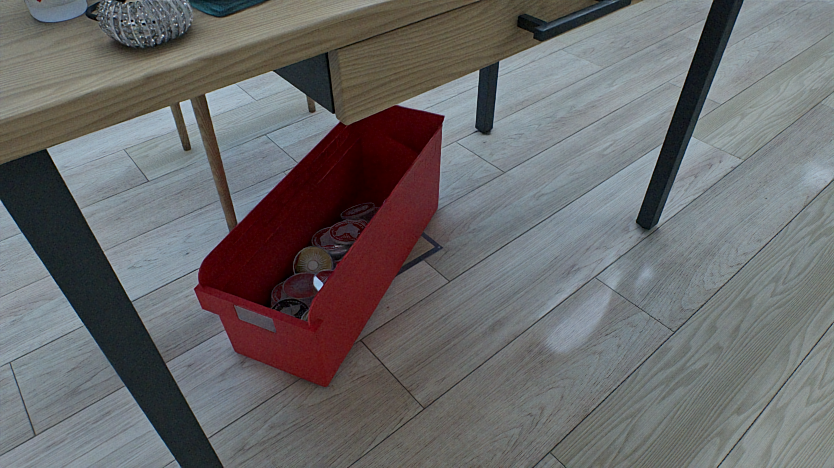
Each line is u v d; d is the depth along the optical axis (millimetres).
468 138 1664
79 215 414
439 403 1022
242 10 453
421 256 1297
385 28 482
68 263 428
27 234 396
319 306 907
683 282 1237
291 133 1688
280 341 989
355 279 1023
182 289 1229
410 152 1350
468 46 574
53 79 368
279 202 1118
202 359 1094
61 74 373
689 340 1122
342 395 1035
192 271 1270
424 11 500
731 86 1891
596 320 1161
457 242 1335
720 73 1960
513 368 1076
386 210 1074
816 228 1365
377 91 525
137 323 501
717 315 1169
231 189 1489
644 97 1838
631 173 1533
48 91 356
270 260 1142
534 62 2027
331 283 926
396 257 1216
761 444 961
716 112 1767
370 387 1047
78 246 426
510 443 965
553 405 1018
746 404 1017
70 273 433
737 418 997
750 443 962
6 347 1117
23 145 346
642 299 1202
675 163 1220
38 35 420
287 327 916
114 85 363
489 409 1013
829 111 1770
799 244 1324
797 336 1128
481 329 1146
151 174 1540
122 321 489
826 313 1171
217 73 404
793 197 1454
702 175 1525
